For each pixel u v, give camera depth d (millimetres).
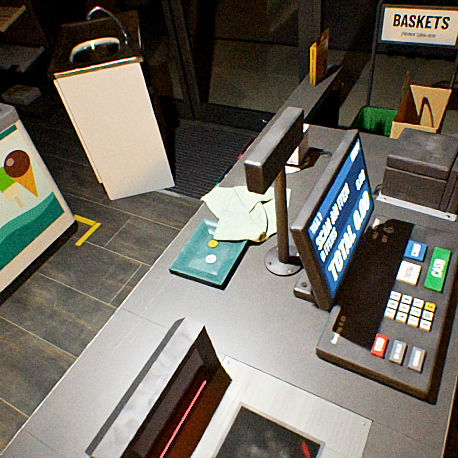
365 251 984
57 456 778
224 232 1102
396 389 787
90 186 2903
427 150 1053
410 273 916
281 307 944
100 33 2502
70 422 820
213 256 1069
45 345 2038
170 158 3016
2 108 1998
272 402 798
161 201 2695
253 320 930
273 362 855
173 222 2542
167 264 1078
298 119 809
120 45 2323
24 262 2275
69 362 1956
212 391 828
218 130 3198
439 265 921
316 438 744
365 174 911
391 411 761
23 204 2171
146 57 2927
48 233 2367
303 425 762
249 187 762
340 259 825
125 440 645
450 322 868
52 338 2062
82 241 2522
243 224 1095
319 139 1381
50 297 2247
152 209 2651
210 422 787
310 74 1610
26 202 2184
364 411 766
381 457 711
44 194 2270
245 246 1074
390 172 1089
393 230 1015
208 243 1103
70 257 2441
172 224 2530
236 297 979
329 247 777
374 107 2289
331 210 773
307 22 2382
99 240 2511
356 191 873
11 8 3348
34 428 820
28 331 2110
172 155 3039
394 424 745
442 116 1416
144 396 690
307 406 785
